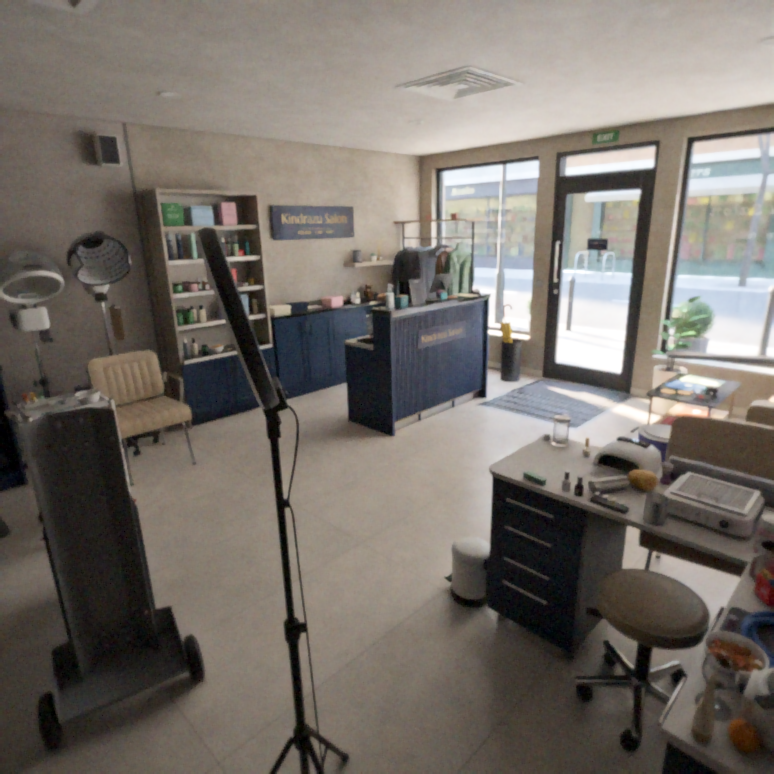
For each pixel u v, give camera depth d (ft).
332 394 18.567
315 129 15.416
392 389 14.277
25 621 7.978
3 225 12.378
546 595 6.854
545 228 18.563
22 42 7.939
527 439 14.256
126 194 14.128
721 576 8.589
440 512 10.726
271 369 17.205
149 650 6.820
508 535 7.098
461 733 6.043
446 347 15.816
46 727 5.725
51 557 6.401
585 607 6.823
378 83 10.685
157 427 12.356
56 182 12.960
